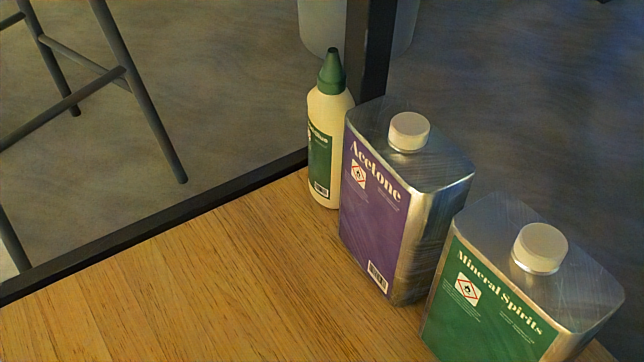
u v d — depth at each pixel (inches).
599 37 49.52
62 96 39.74
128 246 23.96
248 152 39.43
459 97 43.71
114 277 22.40
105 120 41.40
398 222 18.17
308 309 21.55
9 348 20.33
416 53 47.48
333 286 22.24
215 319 21.23
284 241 23.66
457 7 52.33
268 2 52.49
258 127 41.16
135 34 48.75
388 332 20.97
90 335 20.75
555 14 51.84
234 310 21.49
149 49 47.32
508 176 38.22
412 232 17.93
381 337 20.83
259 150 39.58
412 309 21.62
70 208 35.87
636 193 37.37
